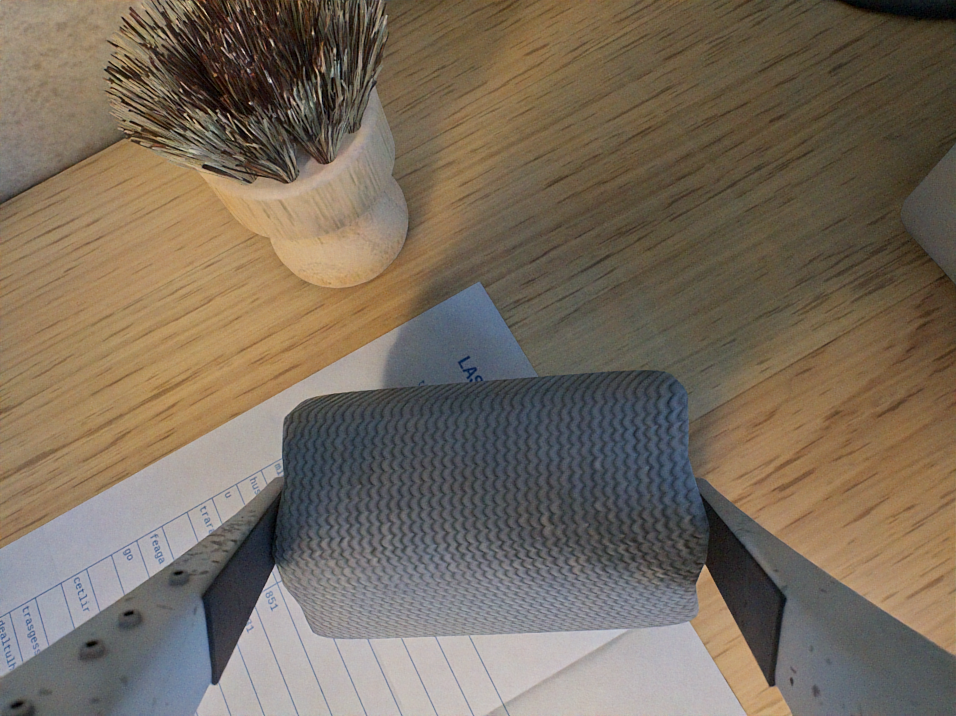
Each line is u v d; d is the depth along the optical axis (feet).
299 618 0.603
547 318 0.663
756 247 0.660
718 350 0.633
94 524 0.653
